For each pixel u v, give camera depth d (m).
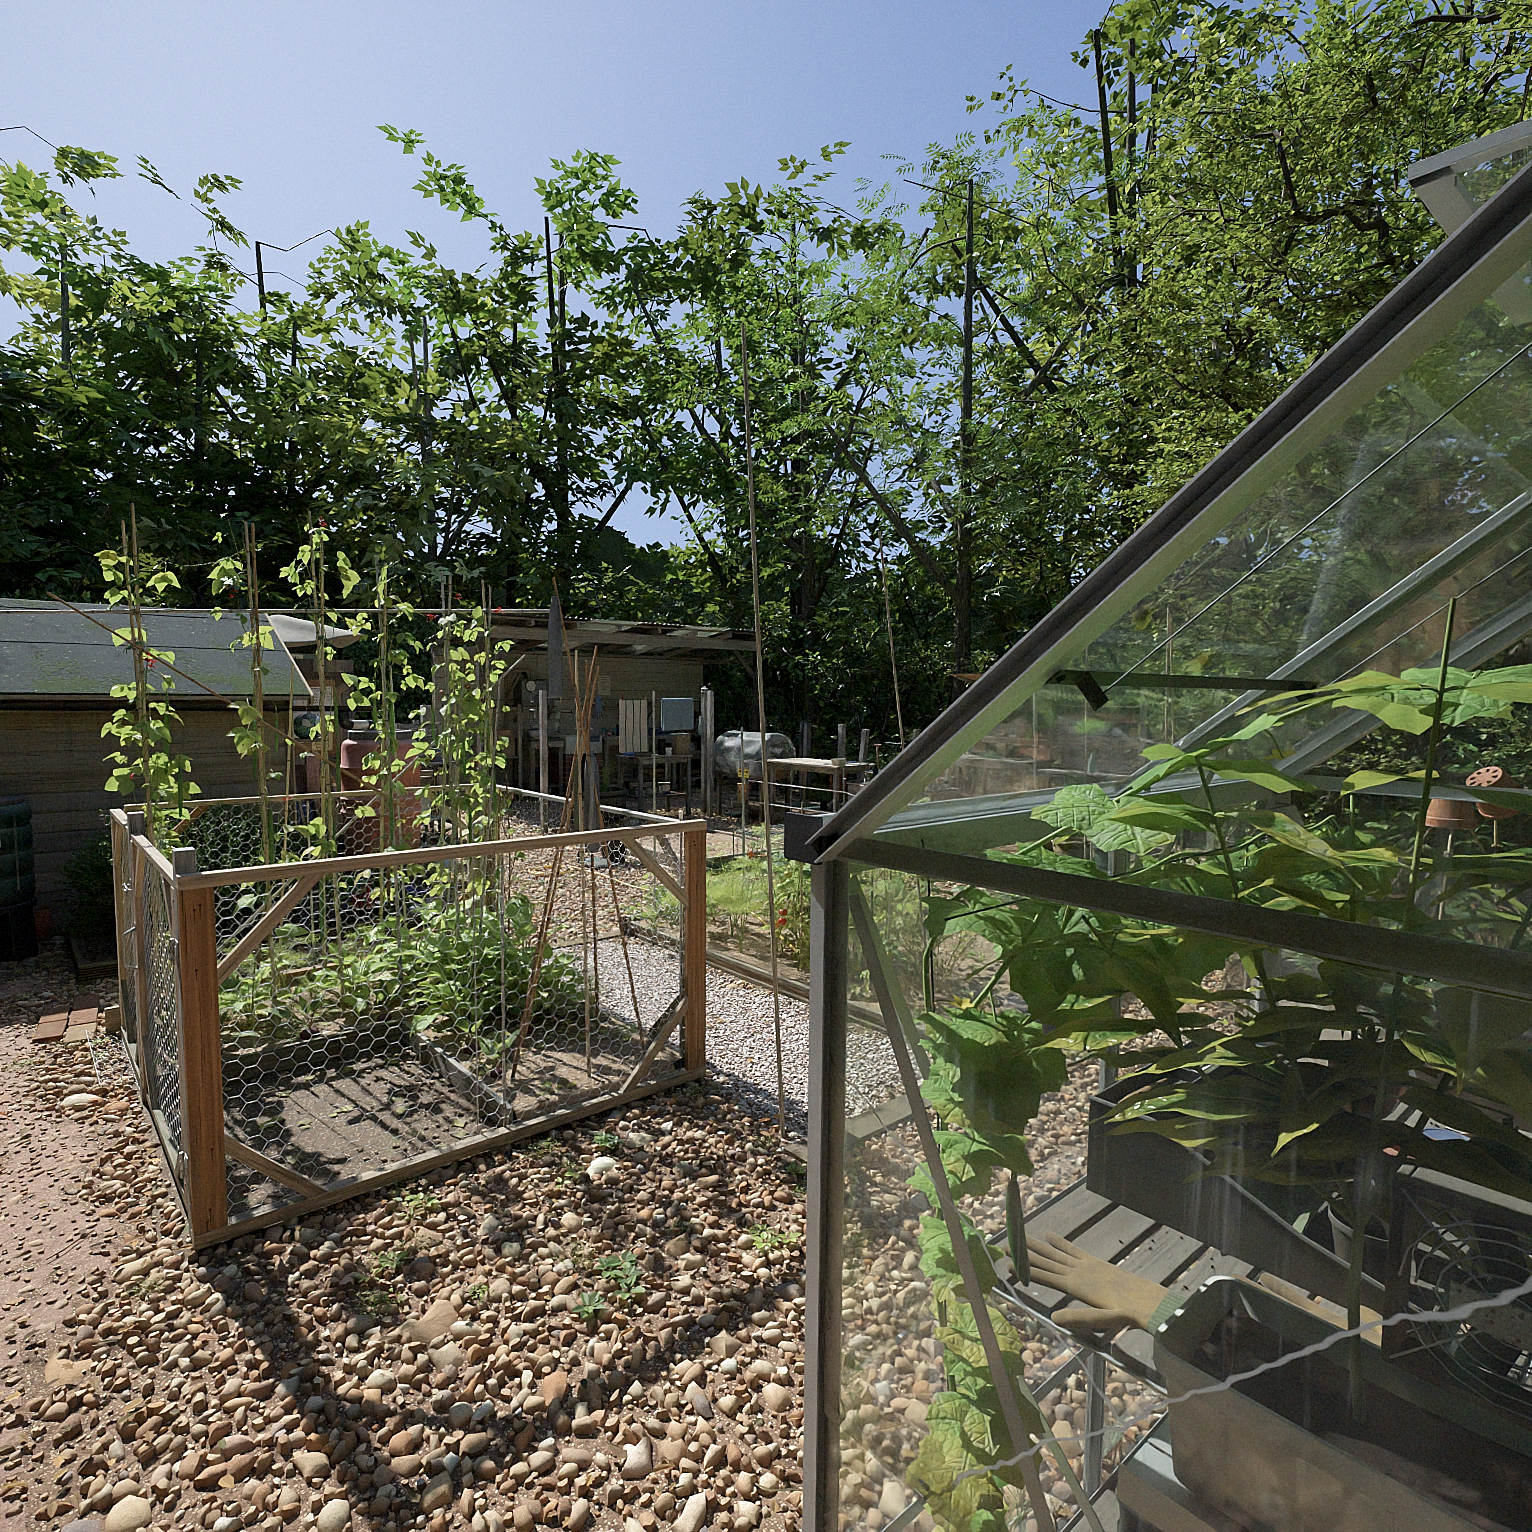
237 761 5.951
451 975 4.044
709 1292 2.229
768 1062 3.608
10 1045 3.720
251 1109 3.170
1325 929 0.583
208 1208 2.373
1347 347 0.543
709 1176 2.790
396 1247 2.398
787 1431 1.821
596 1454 1.752
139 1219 2.487
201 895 2.314
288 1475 1.712
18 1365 1.965
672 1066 3.417
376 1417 1.845
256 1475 1.710
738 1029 3.961
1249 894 1.203
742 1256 2.391
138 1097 3.276
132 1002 3.876
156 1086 3.079
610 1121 3.114
